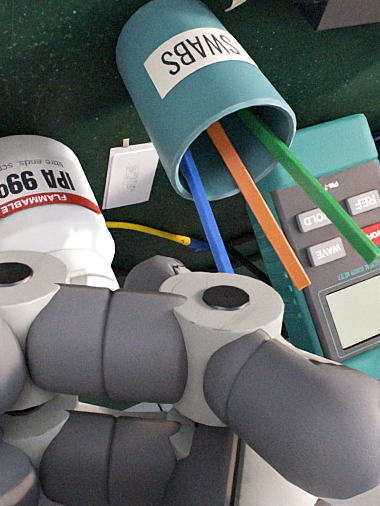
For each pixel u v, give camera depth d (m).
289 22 0.257
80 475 0.106
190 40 0.199
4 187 0.222
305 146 0.302
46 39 0.210
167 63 0.198
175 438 0.106
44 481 0.107
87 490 0.106
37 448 0.106
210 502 0.088
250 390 0.082
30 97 0.230
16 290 0.095
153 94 0.201
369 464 0.074
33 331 0.093
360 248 0.194
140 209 0.335
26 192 0.221
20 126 0.241
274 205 0.301
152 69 0.202
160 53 0.201
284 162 0.211
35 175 0.228
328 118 0.338
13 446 0.104
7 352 0.089
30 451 0.105
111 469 0.105
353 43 0.289
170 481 0.102
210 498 0.089
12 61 0.212
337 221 0.198
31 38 0.207
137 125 0.272
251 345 0.086
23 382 0.094
